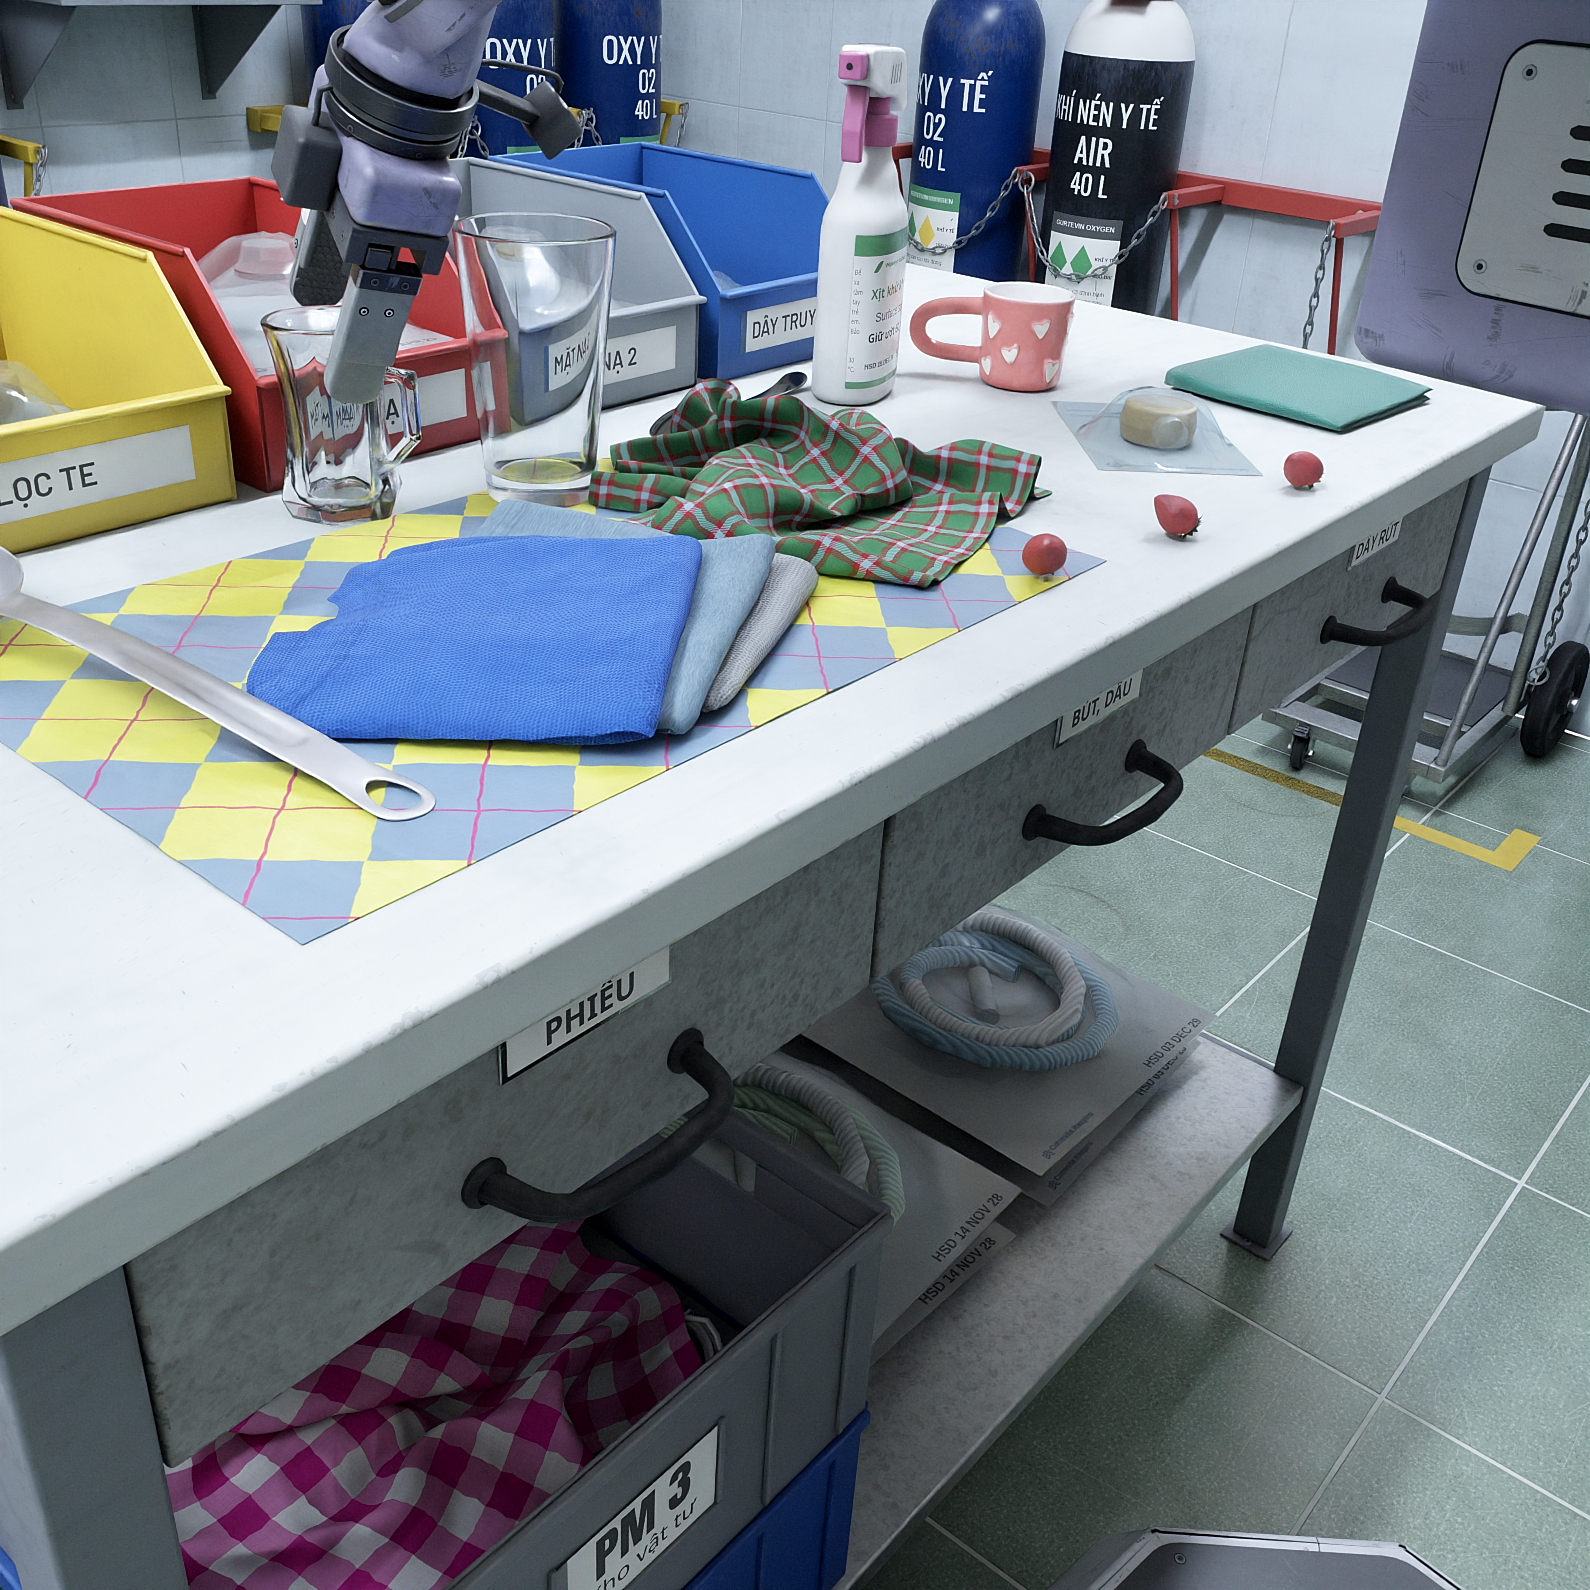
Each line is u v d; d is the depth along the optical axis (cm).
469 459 98.3
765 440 96.3
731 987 69.2
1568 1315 163.0
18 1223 41.7
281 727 63.7
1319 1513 140.9
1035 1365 125.3
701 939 66.1
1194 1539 109.5
